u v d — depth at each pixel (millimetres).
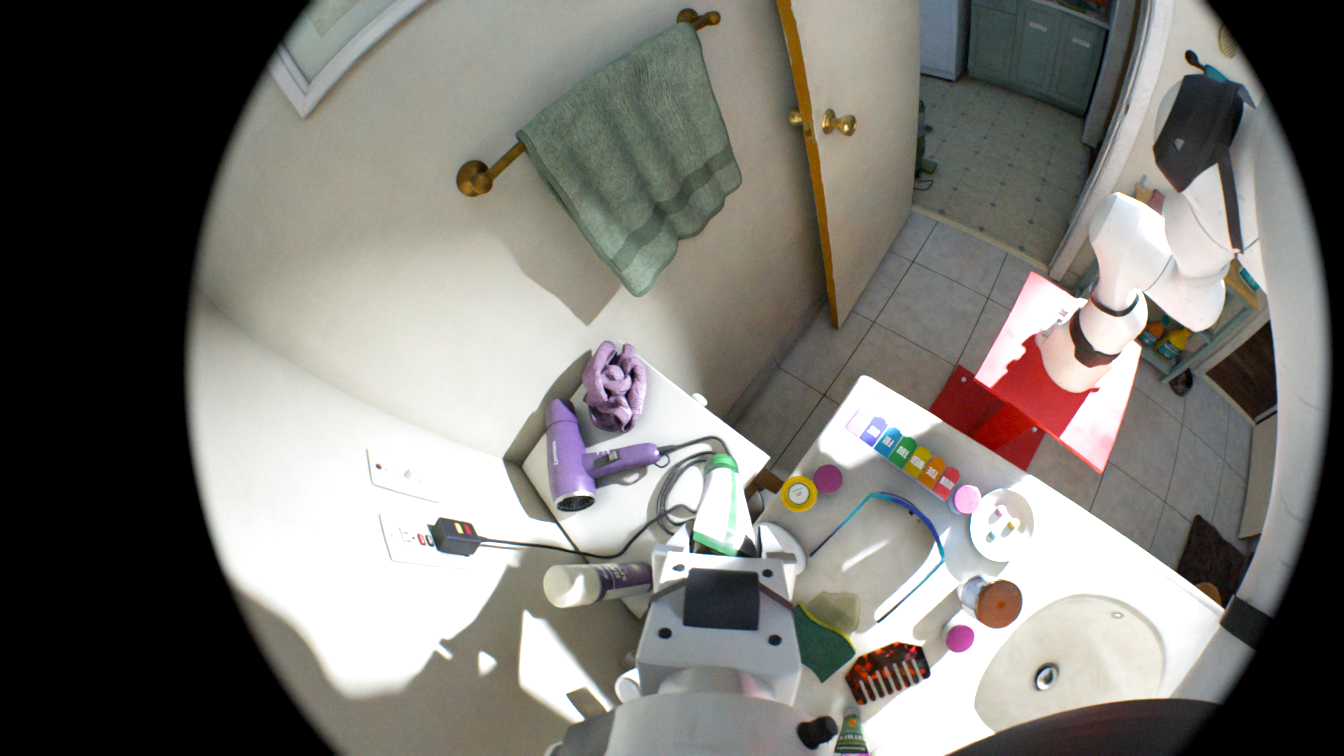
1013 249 1509
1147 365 1099
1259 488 535
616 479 625
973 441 493
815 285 1467
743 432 1457
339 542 180
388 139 260
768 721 84
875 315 1541
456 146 346
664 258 673
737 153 781
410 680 140
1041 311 670
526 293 558
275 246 173
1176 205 205
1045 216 1549
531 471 675
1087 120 1701
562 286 613
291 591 88
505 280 514
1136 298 388
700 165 616
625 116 453
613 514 597
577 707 260
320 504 184
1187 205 184
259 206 127
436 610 234
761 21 597
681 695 90
